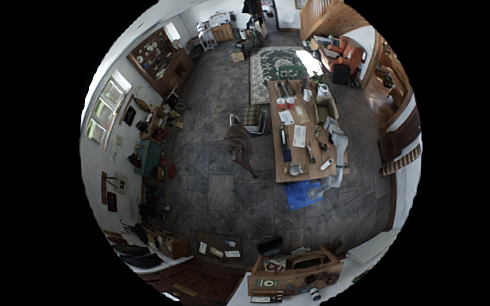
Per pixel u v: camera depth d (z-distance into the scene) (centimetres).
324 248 112.0
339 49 192.6
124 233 108.2
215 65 321.2
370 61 132.2
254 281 70.7
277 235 152.1
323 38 219.7
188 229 174.2
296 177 107.7
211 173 204.1
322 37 222.6
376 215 117.2
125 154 170.4
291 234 148.7
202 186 198.8
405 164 77.0
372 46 97.8
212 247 156.9
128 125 179.4
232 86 267.8
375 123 174.8
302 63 262.0
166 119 268.1
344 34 171.1
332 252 115.2
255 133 194.2
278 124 129.0
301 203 162.1
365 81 182.7
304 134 120.0
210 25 329.5
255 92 246.6
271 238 134.2
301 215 156.7
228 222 171.3
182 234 171.7
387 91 190.7
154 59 209.3
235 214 174.3
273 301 44.4
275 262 112.4
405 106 72.4
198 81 305.0
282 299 46.5
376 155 155.4
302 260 100.3
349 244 115.2
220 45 382.5
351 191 149.9
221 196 187.9
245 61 299.9
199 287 68.5
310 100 132.8
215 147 219.7
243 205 177.6
